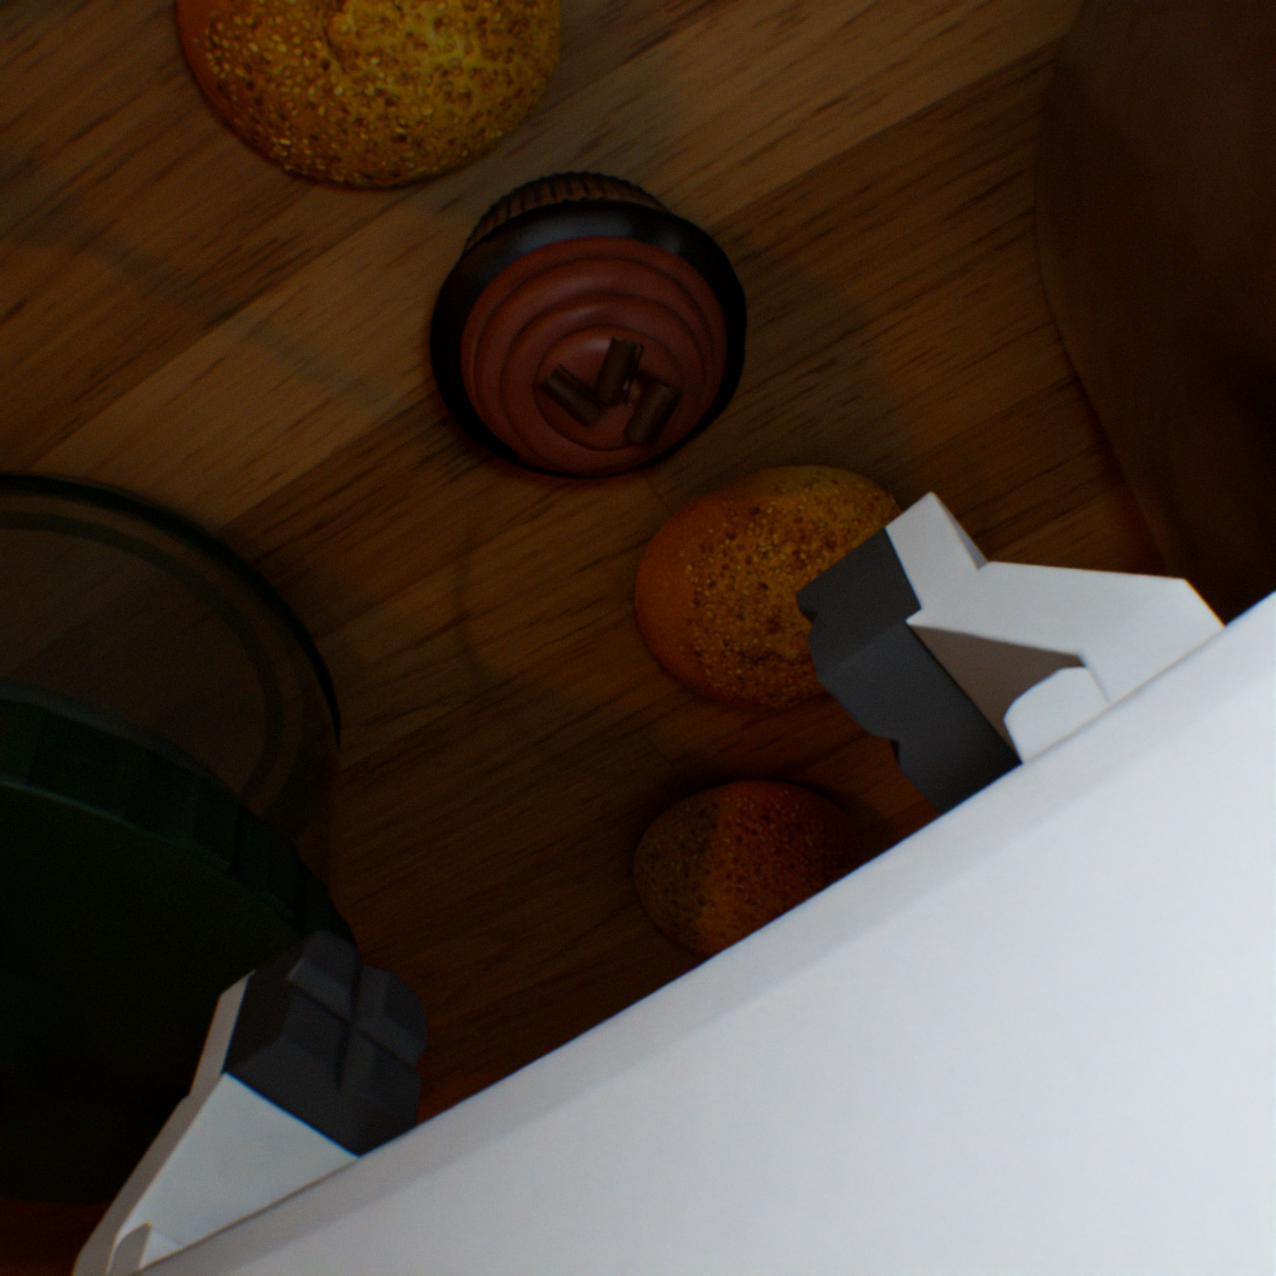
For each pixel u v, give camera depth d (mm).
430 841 394
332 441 298
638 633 352
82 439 285
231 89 215
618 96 255
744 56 253
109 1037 255
